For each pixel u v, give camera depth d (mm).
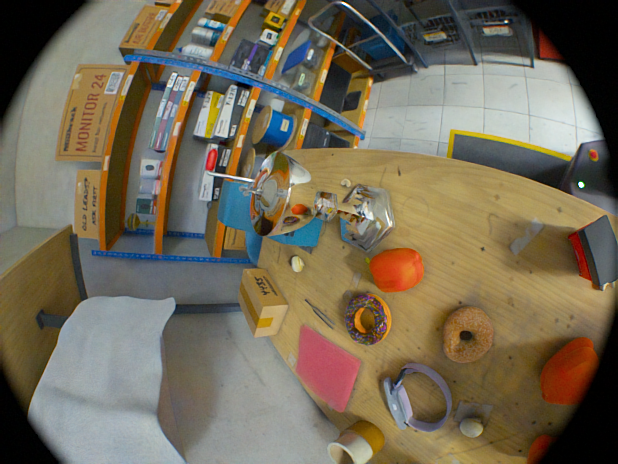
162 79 872
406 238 322
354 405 363
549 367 69
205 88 1070
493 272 189
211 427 321
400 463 215
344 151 455
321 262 506
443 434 179
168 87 668
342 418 383
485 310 192
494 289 185
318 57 1057
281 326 649
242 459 261
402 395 263
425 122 994
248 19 911
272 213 248
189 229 1472
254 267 1345
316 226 495
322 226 511
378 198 355
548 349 89
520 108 427
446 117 859
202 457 231
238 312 842
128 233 1141
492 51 416
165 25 435
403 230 328
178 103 751
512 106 466
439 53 748
